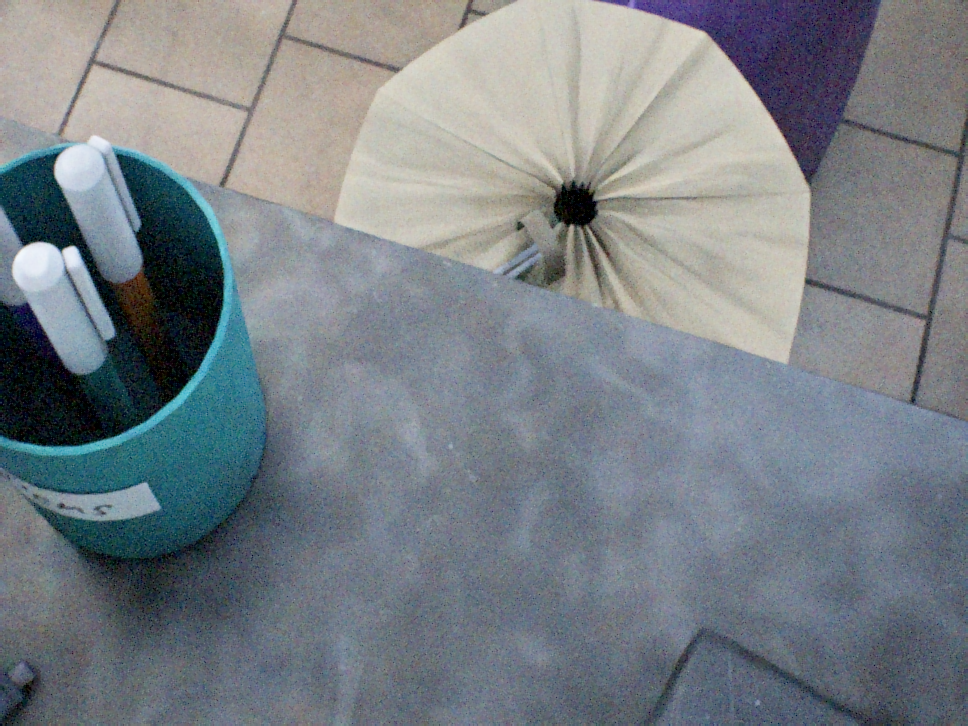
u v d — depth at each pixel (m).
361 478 0.482
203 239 0.427
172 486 0.422
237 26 1.801
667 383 0.496
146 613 0.465
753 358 0.500
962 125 1.773
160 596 0.467
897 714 0.459
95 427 0.477
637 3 1.363
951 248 1.715
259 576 0.470
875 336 1.674
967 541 0.479
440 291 0.506
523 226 1.052
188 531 0.461
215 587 0.469
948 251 1.713
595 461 0.486
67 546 0.472
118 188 0.373
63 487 0.403
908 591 0.473
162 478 0.414
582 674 0.461
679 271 1.069
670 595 0.471
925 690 0.462
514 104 1.117
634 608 0.469
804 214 1.105
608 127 1.098
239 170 1.732
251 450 0.463
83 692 0.456
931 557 0.477
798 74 1.445
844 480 0.485
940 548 0.478
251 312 0.502
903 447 0.490
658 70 1.131
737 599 0.471
